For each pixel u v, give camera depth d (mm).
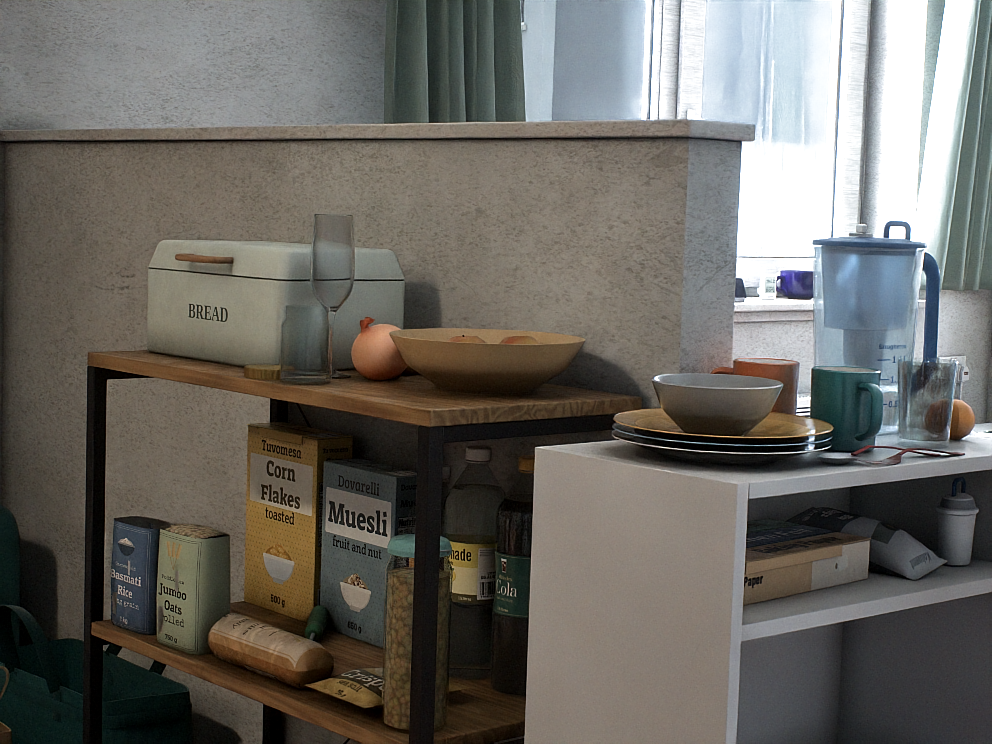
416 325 2689
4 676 3112
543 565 2114
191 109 3929
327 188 2842
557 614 2099
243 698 3072
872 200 5772
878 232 5759
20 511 3659
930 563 2240
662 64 5153
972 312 5901
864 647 2494
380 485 2609
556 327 2463
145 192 3253
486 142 2557
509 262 2530
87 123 3770
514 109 4325
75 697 2941
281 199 2937
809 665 2480
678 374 2143
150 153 3235
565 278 2446
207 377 2455
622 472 2012
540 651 2123
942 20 5653
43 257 3549
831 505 2479
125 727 2914
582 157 2414
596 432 2412
